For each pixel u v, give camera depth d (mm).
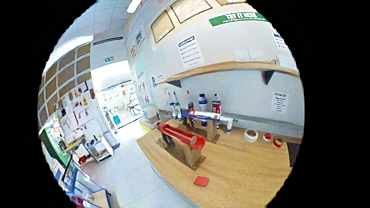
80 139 1021
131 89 11154
